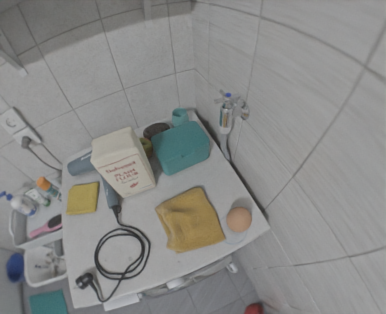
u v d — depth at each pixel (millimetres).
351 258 224
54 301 851
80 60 418
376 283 171
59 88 442
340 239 246
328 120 215
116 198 469
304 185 312
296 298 460
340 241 247
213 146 604
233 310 893
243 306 903
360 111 162
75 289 334
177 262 392
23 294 833
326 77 190
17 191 613
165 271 379
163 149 495
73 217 458
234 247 410
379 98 132
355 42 131
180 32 493
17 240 497
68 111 516
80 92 491
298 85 243
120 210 456
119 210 476
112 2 339
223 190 506
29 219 604
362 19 110
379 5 87
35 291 871
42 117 473
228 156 564
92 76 475
